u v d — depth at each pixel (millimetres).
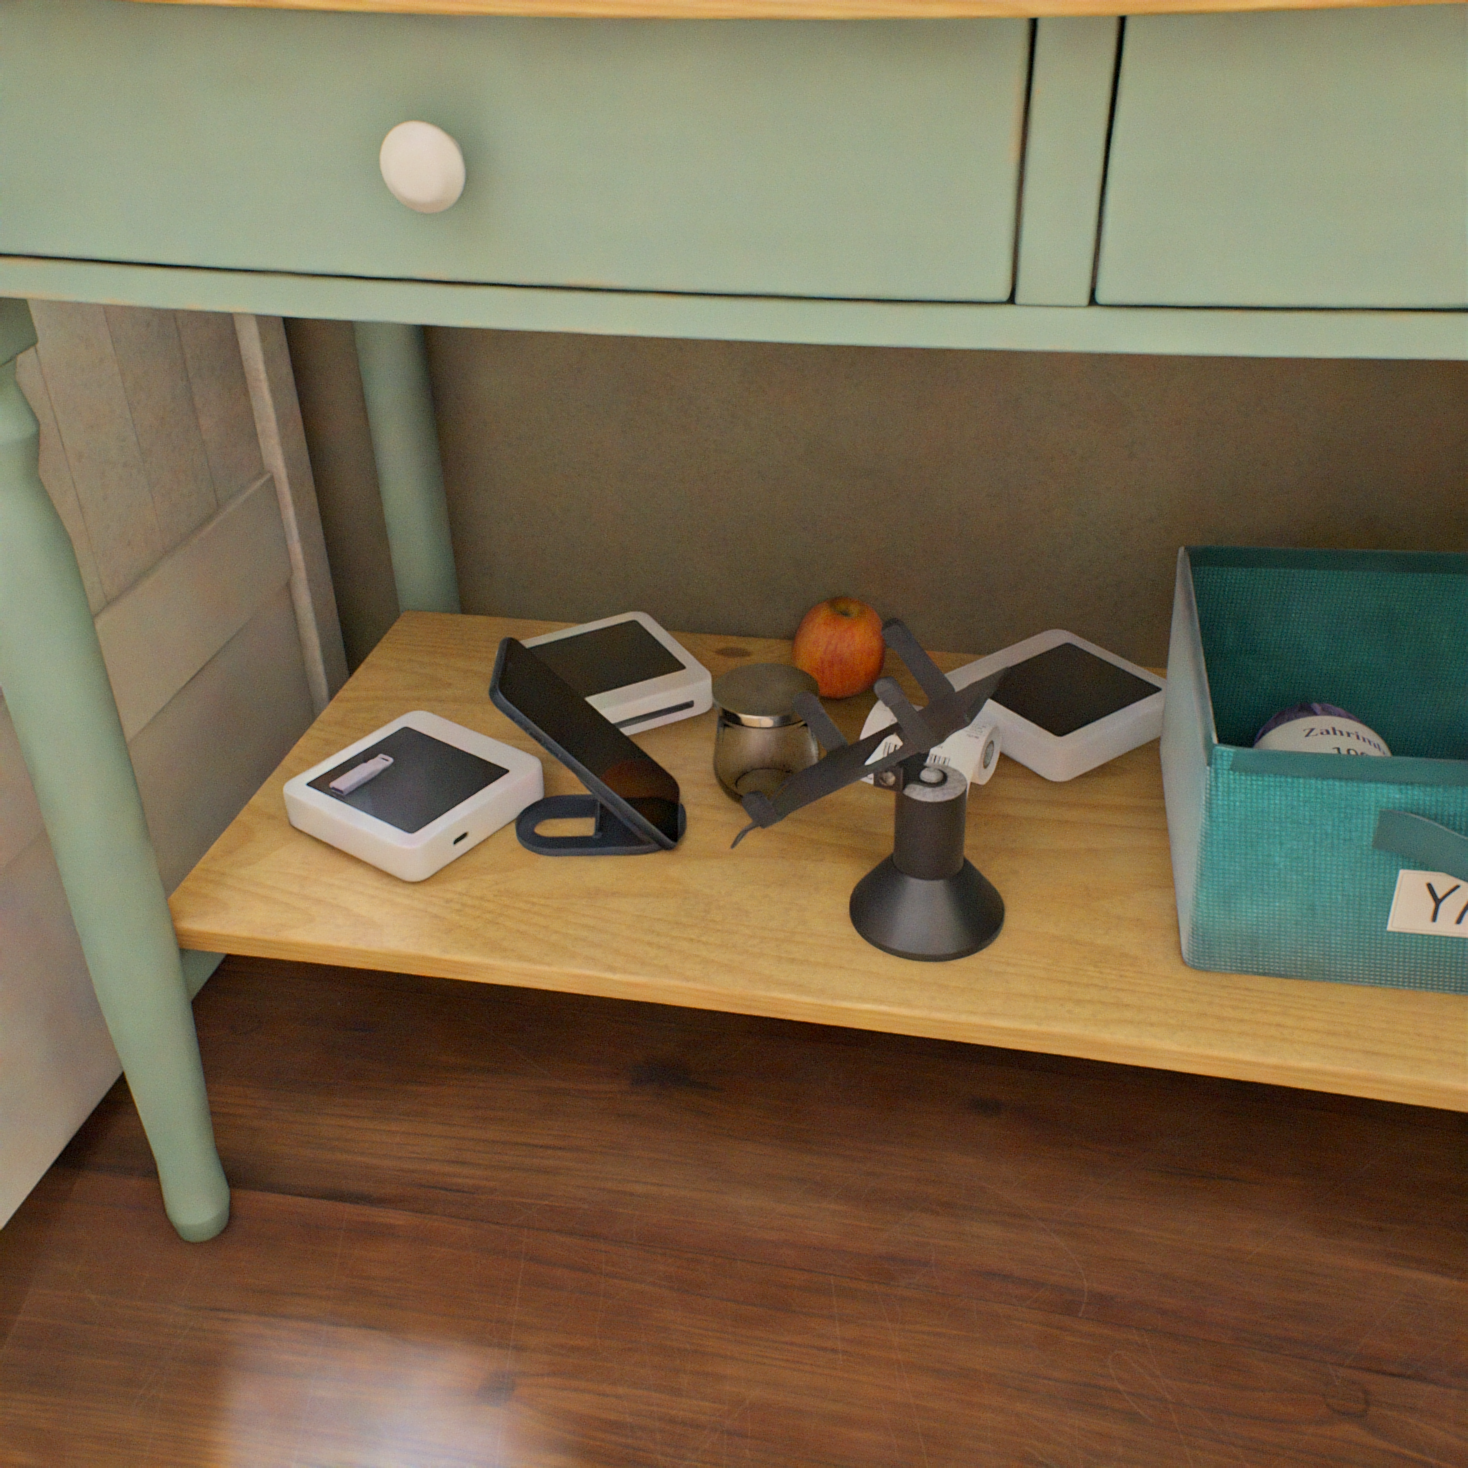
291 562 1325
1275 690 1090
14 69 689
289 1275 1051
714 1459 935
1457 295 616
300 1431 960
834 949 959
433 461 1282
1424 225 606
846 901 996
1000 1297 1019
